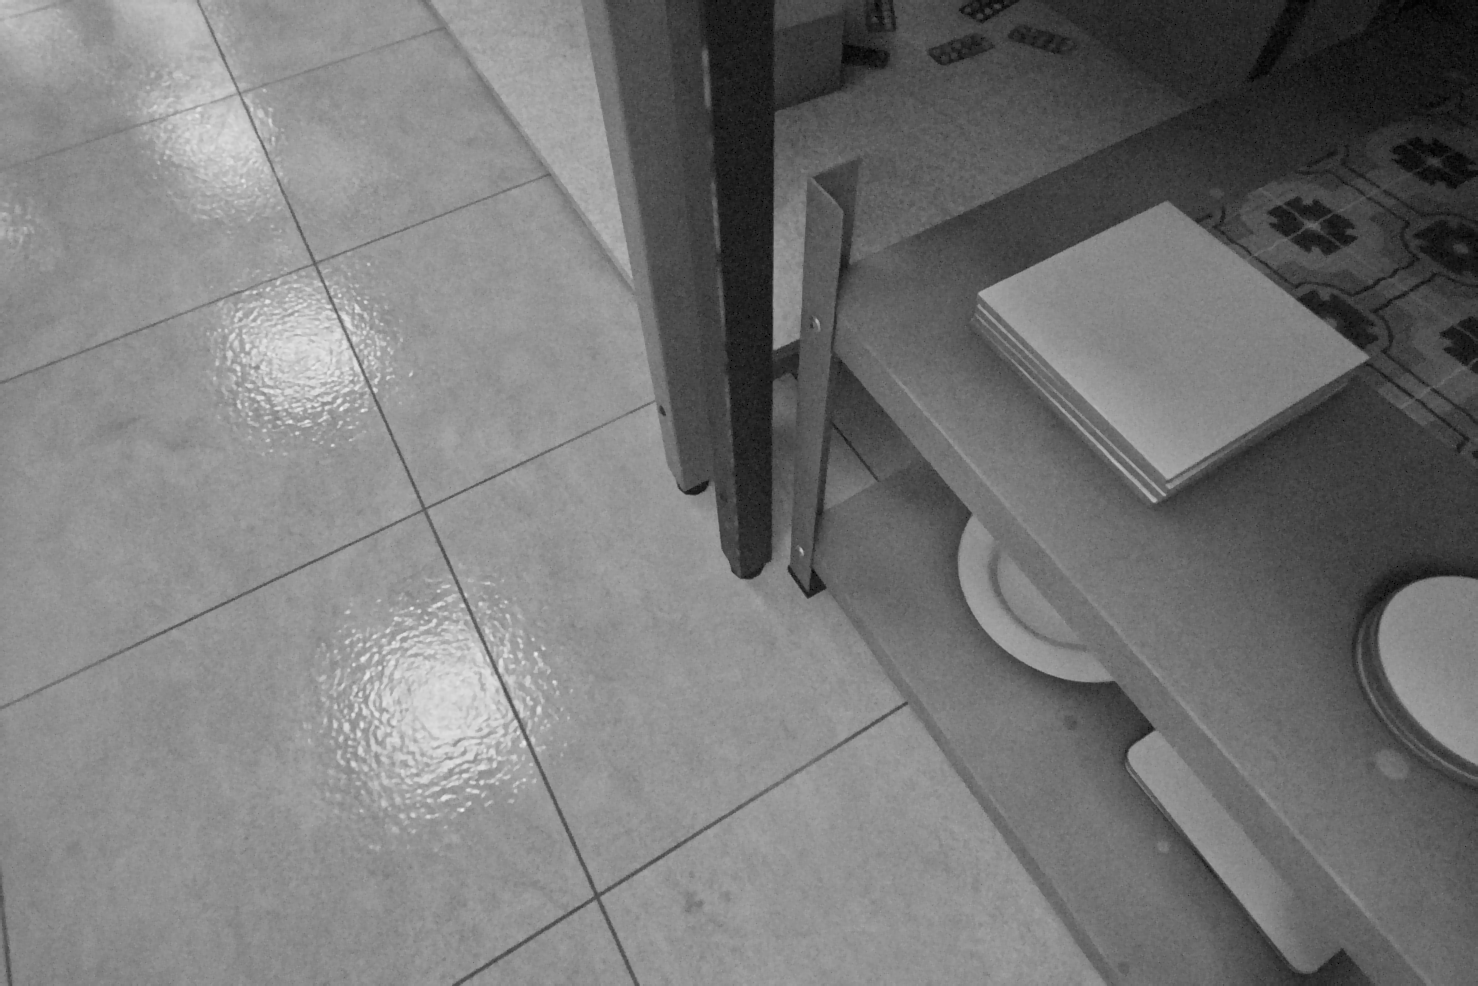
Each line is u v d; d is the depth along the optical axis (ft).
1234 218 1.846
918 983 2.283
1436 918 1.131
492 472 3.187
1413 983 1.115
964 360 1.657
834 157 3.205
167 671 2.797
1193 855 2.136
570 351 3.496
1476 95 2.054
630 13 1.613
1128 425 1.455
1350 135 1.992
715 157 1.459
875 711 2.676
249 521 3.096
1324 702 1.287
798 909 2.384
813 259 1.691
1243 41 2.917
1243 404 1.473
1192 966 2.008
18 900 2.438
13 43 4.798
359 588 2.943
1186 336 1.558
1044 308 1.602
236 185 4.101
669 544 3.009
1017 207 1.886
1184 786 2.187
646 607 2.882
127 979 2.327
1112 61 3.489
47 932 2.393
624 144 1.840
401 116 4.363
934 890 2.402
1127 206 1.879
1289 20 2.827
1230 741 1.259
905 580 2.556
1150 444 1.433
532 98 3.442
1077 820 2.186
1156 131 2.015
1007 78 3.444
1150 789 2.185
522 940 2.357
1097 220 1.858
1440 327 1.670
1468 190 1.877
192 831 2.529
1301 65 2.141
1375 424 1.555
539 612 2.881
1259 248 1.796
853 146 3.237
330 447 3.264
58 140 4.318
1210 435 1.440
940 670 2.405
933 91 3.408
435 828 2.519
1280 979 1.990
